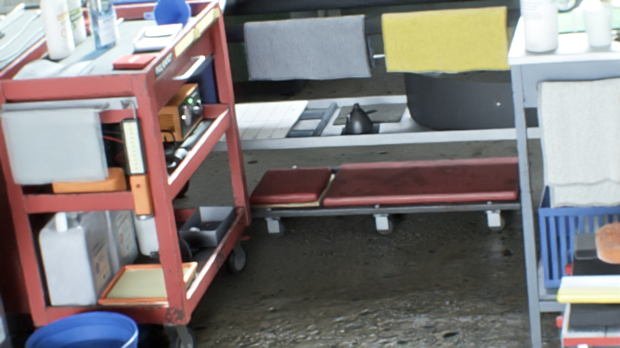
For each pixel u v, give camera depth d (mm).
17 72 4242
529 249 3938
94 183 4164
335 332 4433
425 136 4918
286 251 5017
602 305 3306
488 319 4390
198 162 4385
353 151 5819
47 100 4128
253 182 5640
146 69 4009
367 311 4534
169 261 4164
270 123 5186
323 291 4699
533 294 3980
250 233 5195
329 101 5350
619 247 3471
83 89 4038
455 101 4902
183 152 4369
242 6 5241
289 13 6414
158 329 4589
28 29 4623
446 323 4399
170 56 4180
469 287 4600
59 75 4153
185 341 4331
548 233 4131
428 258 4833
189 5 4632
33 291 4291
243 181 4792
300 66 4919
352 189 5125
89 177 4194
